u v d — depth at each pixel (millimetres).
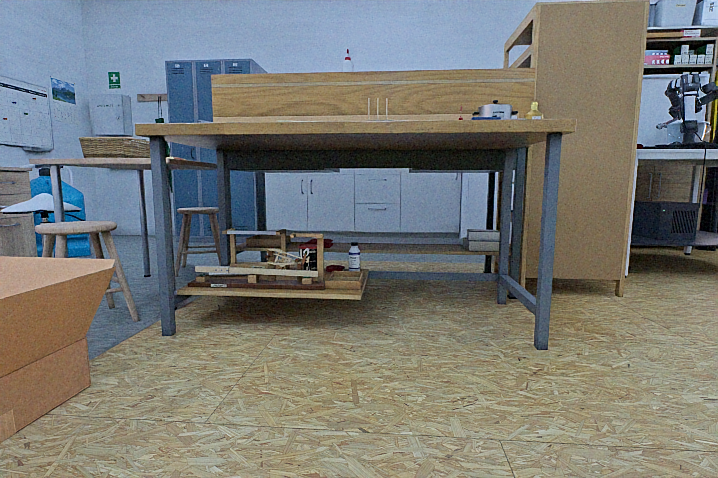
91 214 4720
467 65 4244
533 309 1564
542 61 2107
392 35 4270
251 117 2129
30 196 3072
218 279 1792
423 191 3881
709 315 1925
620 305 2080
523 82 2026
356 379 1287
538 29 2089
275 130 1459
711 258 3409
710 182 3766
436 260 3287
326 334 1670
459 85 2055
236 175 4102
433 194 3876
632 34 2054
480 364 1396
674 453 937
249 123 1464
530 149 2170
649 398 1178
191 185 4158
